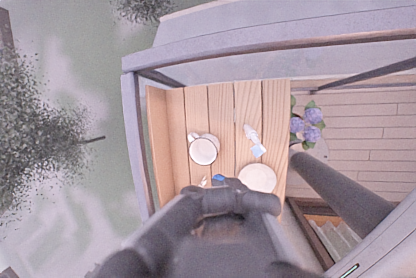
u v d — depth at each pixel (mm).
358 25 175
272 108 361
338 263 292
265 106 366
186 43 259
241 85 376
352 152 869
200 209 68
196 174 460
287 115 352
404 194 796
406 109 734
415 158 751
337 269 286
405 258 198
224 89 391
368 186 863
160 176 402
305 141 740
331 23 185
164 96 437
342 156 893
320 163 643
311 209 968
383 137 797
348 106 839
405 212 224
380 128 796
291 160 869
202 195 73
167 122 457
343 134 873
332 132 894
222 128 410
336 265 293
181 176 479
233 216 82
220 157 426
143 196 358
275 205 66
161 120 419
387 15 162
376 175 839
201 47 252
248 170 396
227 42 237
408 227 210
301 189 1013
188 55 264
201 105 418
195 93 418
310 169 647
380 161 820
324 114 894
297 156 826
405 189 791
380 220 292
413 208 216
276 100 355
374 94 780
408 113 733
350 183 440
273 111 362
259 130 380
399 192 805
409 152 759
